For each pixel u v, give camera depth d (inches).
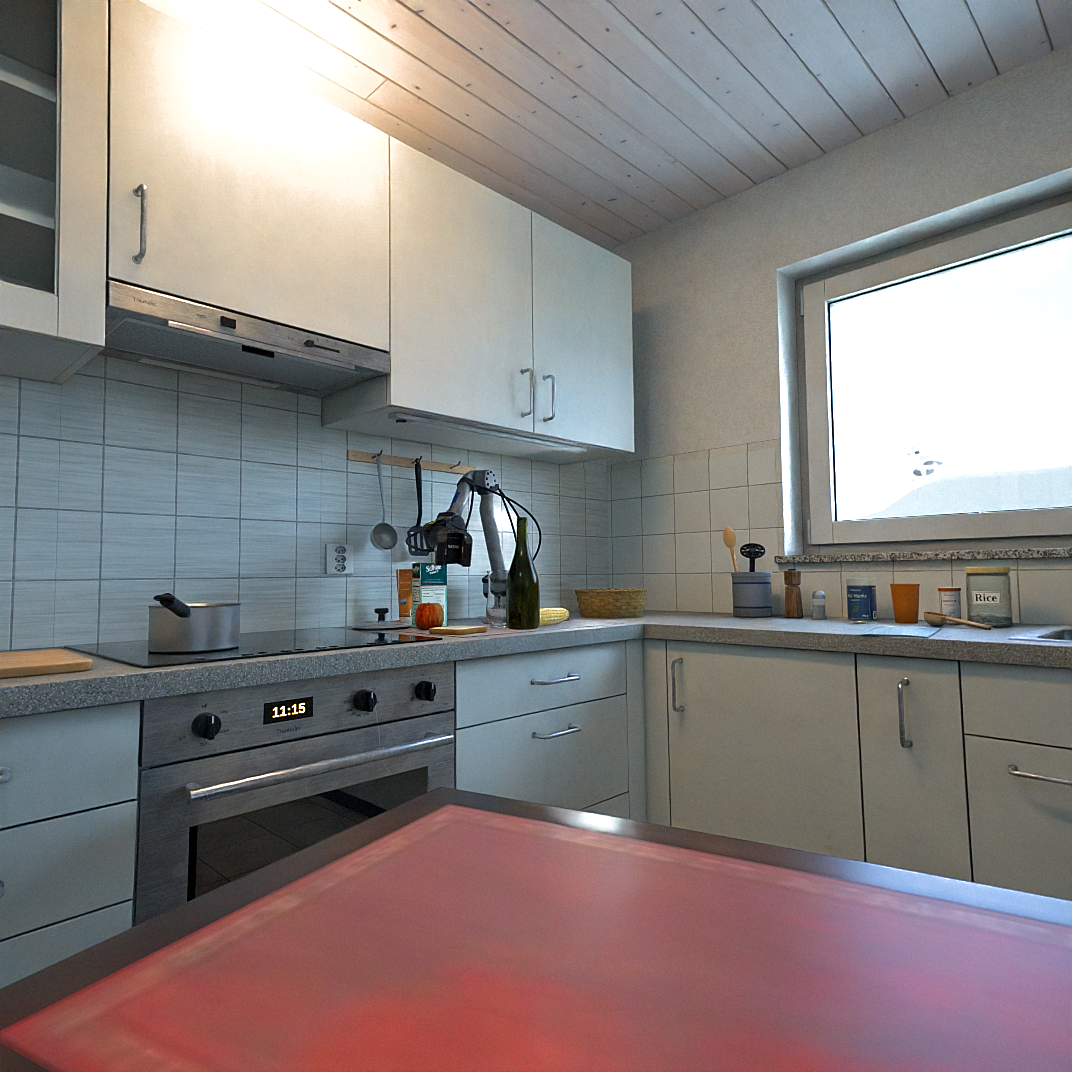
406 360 68.10
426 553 82.83
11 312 46.02
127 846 40.47
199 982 19.58
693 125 82.66
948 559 76.18
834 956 20.49
